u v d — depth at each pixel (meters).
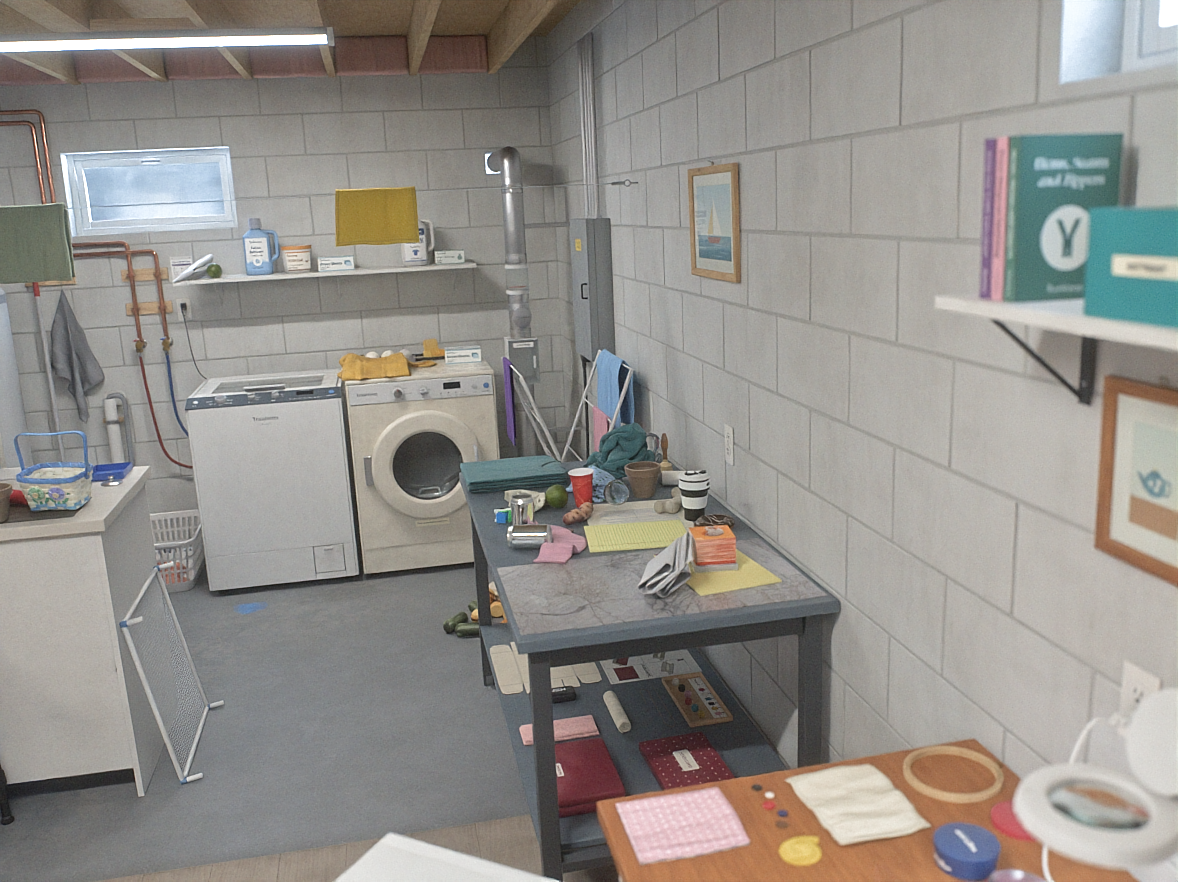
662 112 3.351
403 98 5.183
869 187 2.011
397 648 4.066
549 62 5.237
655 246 3.581
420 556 4.866
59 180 4.921
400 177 5.261
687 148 3.126
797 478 2.507
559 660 2.239
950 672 1.870
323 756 3.269
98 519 2.852
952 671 1.863
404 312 5.411
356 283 5.326
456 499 4.800
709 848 1.513
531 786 2.621
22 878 2.694
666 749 2.726
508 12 4.369
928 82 1.765
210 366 5.257
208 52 4.881
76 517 2.881
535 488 3.345
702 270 3.046
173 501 5.359
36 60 4.192
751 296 2.705
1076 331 1.143
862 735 2.266
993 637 1.722
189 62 4.872
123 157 5.051
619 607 2.322
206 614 4.499
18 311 5.004
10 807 3.034
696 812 1.609
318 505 4.707
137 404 5.222
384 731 3.413
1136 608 1.373
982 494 1.718
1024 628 1.634
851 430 2.189
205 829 2.893
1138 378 1.332
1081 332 1.134
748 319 2.742
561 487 3.090
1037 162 1.258
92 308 5.076
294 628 4.306
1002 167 1.289
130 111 4.924
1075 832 1.002
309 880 2.651
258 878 2.667
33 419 5.125
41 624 2.904
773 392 2.622
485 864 1.488
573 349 5.289
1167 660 1.323
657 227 3.547
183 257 5.115
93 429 5.197
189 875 2.688
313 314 5.316
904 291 1.915
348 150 5.179
